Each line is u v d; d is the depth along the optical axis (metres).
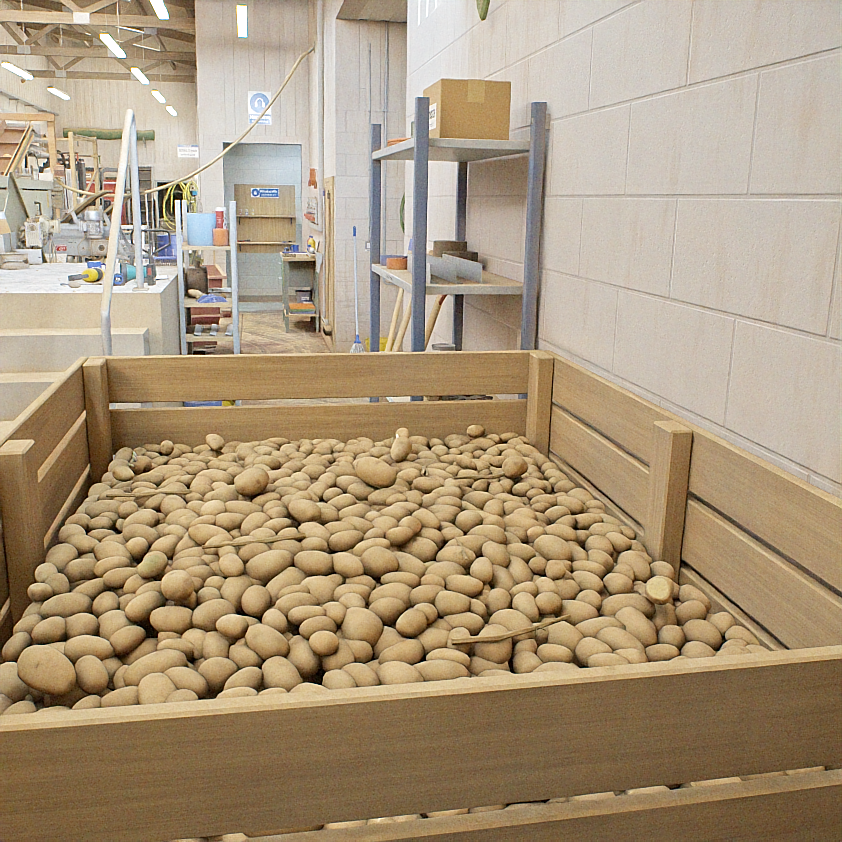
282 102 11.626
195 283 5.870
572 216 2.236
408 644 1.124
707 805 0.779
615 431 1.883
